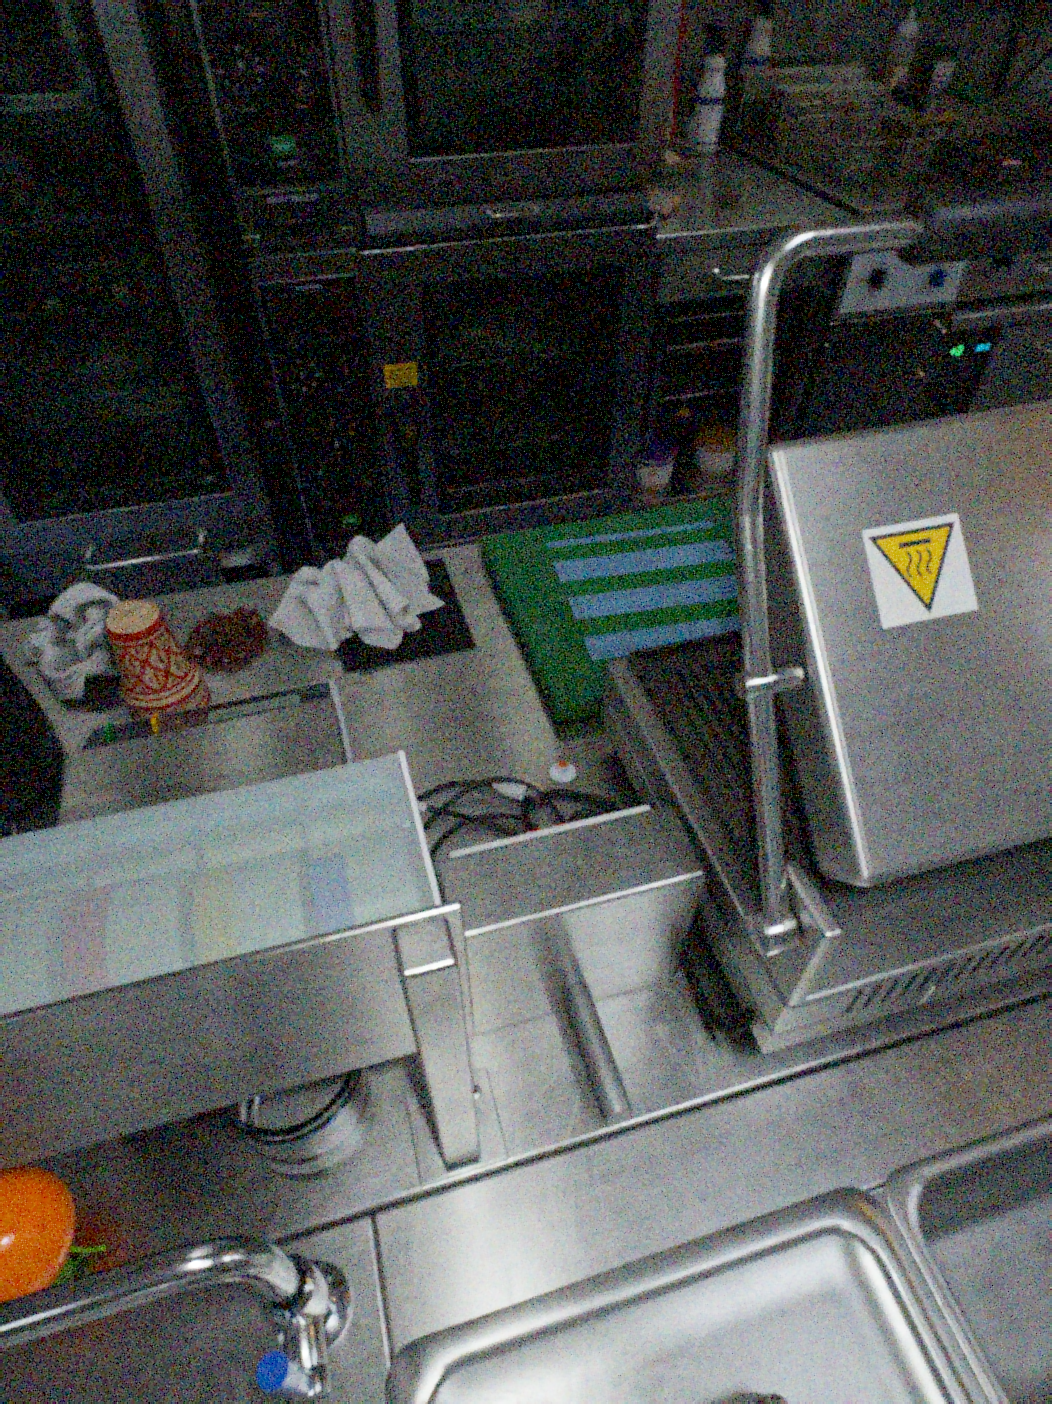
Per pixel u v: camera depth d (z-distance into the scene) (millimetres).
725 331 2312
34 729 728
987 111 2552
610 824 555
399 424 1842
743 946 562
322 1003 380
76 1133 402
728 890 573
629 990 627
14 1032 326
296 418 1820
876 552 444
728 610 902
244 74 1368
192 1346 479
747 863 581
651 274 1819
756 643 433
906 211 374
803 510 437
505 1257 510
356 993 383
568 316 2011
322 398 1805
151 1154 550
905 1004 578
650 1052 597
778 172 2301
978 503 458
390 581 887
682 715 675
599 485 2183
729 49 2442
